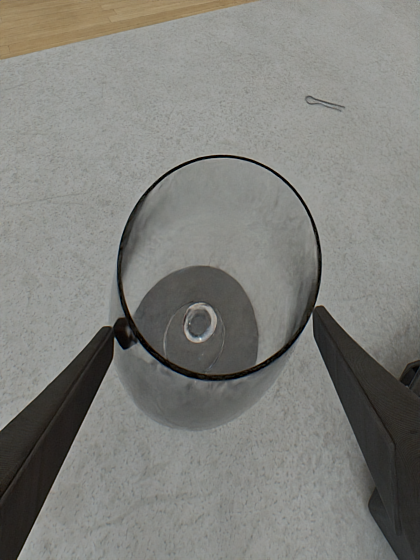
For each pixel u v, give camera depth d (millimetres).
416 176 344
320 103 397
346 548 148
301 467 166
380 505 147
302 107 387
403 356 216
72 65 355
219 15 500
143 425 166
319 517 154
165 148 303
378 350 216
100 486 147
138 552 135
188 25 462
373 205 306
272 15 535
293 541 146
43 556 128
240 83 395
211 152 312
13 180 248
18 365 172
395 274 260
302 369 200
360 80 454
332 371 89
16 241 217
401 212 306
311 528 151
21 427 61
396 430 59
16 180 248
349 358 82
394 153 363
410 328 231
